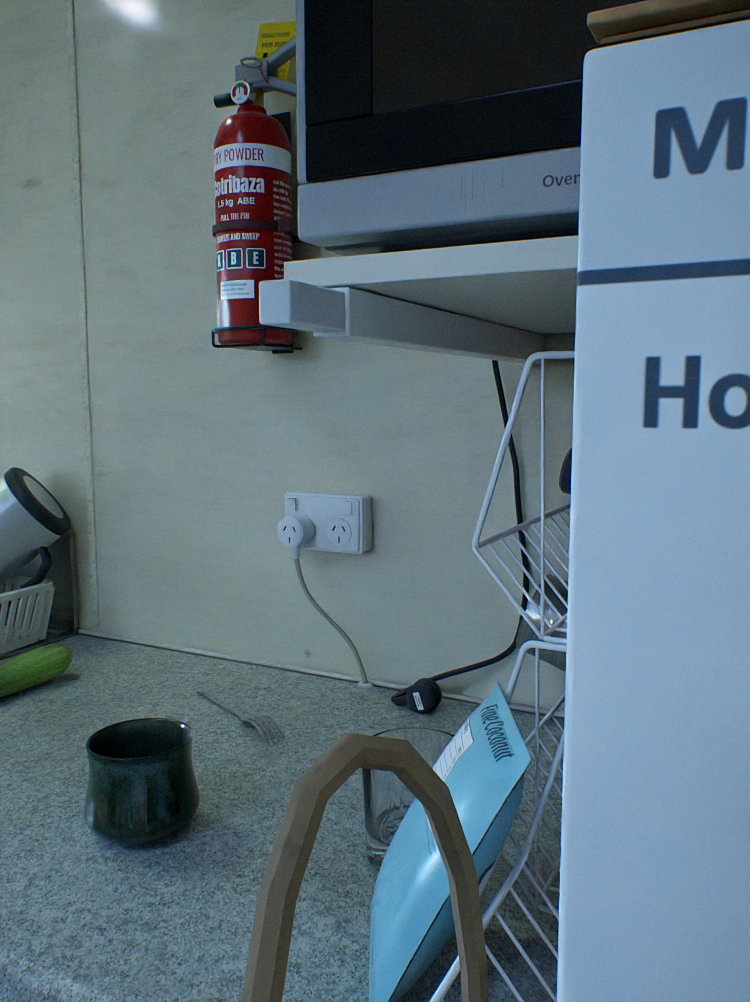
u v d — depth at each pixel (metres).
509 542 0.979
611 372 0.211
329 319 0.517
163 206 1.158
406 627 1.054
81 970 0.535
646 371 0.207
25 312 1.303
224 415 1.148
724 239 0.196
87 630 1.311
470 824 0.473
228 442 1.150
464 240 0.541
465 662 1.021
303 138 0.540
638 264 0.206
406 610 1.051
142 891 0.622
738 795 0.208
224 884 0.631
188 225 1.142
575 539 0.220
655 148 0.201
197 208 1.132
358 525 1.032
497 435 0.971
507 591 0.564
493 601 0.996
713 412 0.201
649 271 0.205
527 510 0.965
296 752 0.867
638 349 0.208
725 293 0.197
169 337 1.177
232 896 0.615
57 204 1.248
